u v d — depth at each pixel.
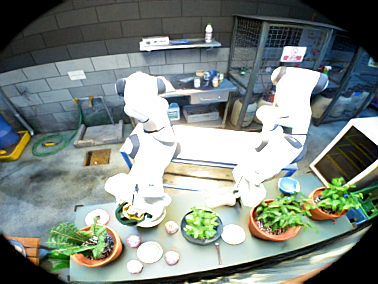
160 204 0.506
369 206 1.381
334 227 0.730
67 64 1.880
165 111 0.661
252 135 1.356
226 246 0.705
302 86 0.586
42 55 1.735
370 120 1.370
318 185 0.920
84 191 1.811
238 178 0.663
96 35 1.696
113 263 0.654
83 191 1.811
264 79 2.482
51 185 1.867
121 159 2.162
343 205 0.627
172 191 1.801
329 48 1.998
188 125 2.335
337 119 2.587
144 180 0.478
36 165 2.100
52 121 2.470
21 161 2.155
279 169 0.539
